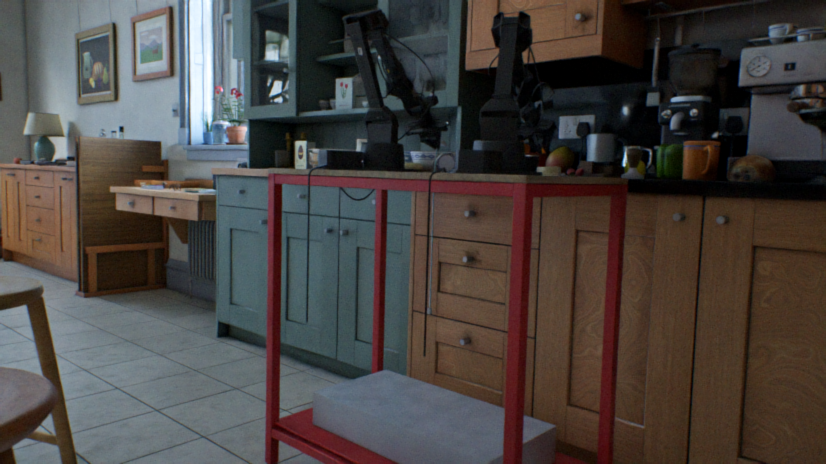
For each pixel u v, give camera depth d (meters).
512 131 1.557
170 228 4.684
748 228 1.494
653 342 1.657
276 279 1.872
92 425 2.230
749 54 1.647
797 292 1.442
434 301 2.159
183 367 2.881
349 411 1.782
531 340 1.906
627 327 1.710
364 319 2.617
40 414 0.713
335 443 1.773
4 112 6.392
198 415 2.334
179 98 4.459
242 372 2.829
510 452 1.319
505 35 1.644
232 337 3.404
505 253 1.954
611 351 1.627
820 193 1.384
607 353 1.635
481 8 2.312
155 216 4.644
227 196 3.260
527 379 1.922
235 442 2.112
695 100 1.885
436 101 2.063
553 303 1.849
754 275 1.498
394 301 2.495
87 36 5.421
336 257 2.707
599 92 2.362
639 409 1.699
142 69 4.819
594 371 1.781
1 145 6.395
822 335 1.415
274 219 1.850
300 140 3.588
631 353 1.706
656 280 1.644
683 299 1.601
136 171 4.517
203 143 4.344
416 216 2.196
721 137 1.907
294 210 2.889
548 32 2.134
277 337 1.892
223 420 2.293
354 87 3.036
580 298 1.799
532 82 1.915
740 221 1.505
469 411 1.767
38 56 6.281
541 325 1.880
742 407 1.527
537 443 1.620
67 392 2.542
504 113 1.583
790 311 1.453
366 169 1.774
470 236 2.042
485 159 1.407
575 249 1.799
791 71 1.587
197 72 4.431
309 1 3.116
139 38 4.824
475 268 2.044
